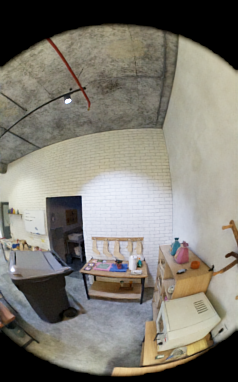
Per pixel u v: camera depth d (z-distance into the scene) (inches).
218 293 16.61
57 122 70.11
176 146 61.70
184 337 7.73
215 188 28.97
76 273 107.99
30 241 103.24
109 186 90.95
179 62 16.89
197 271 27.63
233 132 14.54
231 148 17.55
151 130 87.28
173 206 80.30
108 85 42.36
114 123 82.06
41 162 103.42
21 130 63.45
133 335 31.18
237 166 16.82
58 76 28.21
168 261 40.13
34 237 102.21
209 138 26.98
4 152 84.50
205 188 35.75
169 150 77.68
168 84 37.00
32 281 33.09
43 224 99.39
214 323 6.63
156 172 85.90
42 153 103.97
